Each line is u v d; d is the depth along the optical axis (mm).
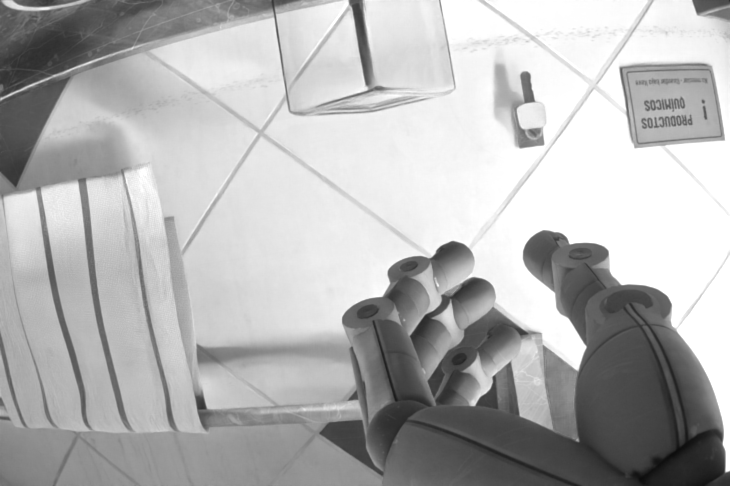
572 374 452
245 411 427
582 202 426
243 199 465
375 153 443
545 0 401
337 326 473
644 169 413
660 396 80
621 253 428
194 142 462
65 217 405
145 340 421
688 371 84
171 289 404
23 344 442
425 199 444
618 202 422
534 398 390
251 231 469
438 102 429
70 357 438
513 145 426
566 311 146
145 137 468
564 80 411
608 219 425
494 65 417
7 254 431
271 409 424
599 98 409
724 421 437
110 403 431
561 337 447
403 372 131
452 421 103
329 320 473
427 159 438
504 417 100
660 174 412
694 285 422
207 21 419
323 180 453
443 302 195
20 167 492
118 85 463
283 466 506
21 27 419
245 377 494
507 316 452
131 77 460
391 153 441
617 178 418
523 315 449
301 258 467
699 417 75
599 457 83
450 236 446
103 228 407
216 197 469
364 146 443
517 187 433
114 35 432
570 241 433
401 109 434
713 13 232
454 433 100
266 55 441
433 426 105
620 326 105
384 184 446
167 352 412
